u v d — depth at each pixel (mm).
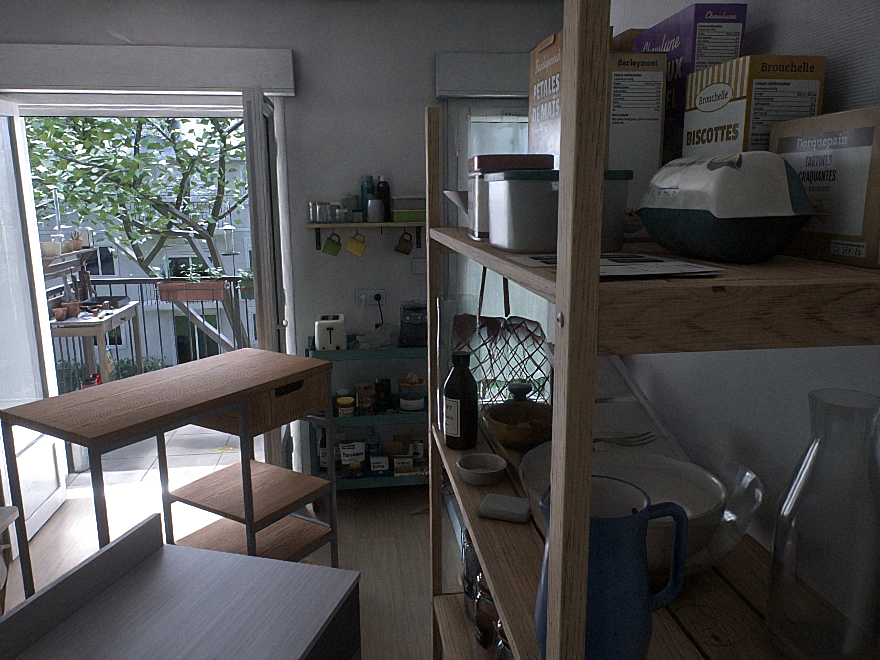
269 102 3154
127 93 3463
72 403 2264
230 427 2503
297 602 1356
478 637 1112
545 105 1060
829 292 467
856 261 558
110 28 3412
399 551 3242
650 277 495
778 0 789
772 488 832
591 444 461
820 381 740
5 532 3166
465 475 982
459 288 3881
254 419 2469
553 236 691
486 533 845
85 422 2076
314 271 3787
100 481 1982
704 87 744
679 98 822
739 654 623
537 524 869
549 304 1906
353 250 3623
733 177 556
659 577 747
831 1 704
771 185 560
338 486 3623
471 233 923
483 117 3710
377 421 3581
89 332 4471
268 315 3124
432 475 1274
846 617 675
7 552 1673
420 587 2946
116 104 3481
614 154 803
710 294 455
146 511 3665
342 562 3149
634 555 543
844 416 706
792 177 565
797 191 565
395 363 3954
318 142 3654
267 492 2776
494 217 848
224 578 1441
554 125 1024
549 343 1217
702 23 787
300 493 2765
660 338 456
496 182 840
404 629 2665
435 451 1266
